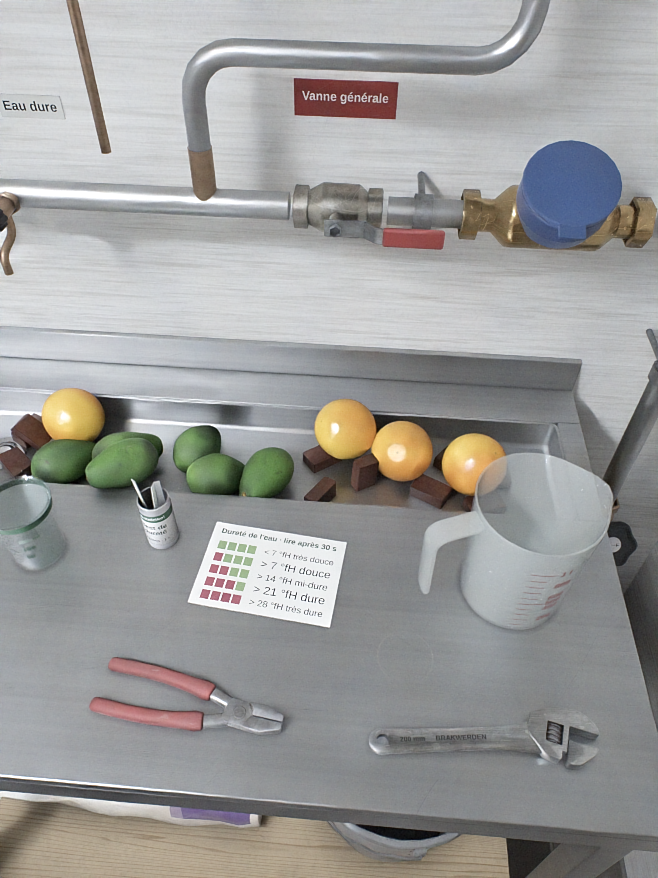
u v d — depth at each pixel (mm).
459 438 830
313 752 602
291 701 634
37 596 707
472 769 593
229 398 916
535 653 668
